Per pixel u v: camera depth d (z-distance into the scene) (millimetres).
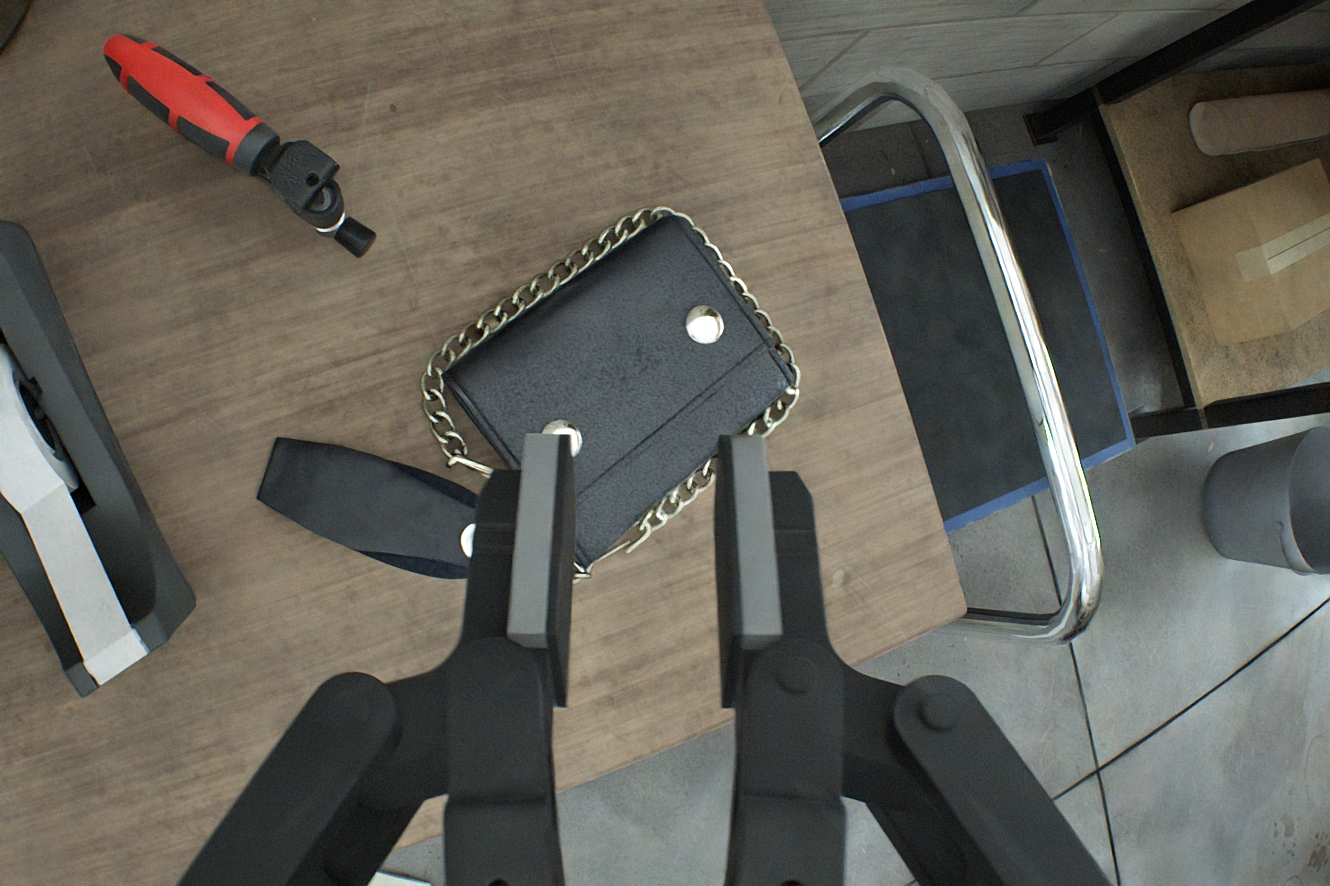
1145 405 1739
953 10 1076
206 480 336
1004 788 119
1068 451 615
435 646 358
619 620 380
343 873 128
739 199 410
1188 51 1315
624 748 377
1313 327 1666
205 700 329
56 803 305
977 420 1410
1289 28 1527
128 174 333
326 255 356
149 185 335
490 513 152
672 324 381
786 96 422
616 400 372
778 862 108
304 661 342
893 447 423
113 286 329
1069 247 1497
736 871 111
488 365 358
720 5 416
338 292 357
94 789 311
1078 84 1647
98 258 327
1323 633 1891
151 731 321
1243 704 1785
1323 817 1875
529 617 136
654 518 388
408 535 351
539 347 364
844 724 131
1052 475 622
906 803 134
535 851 108
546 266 382
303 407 350
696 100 408
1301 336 1648
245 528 339
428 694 132
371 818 134
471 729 123
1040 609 1624
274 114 353
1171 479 1748
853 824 1484
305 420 349
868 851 1489
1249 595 1806
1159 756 1698
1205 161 1596
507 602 142
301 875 111
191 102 290
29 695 306
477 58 380
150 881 314
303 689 341
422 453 362
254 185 349
